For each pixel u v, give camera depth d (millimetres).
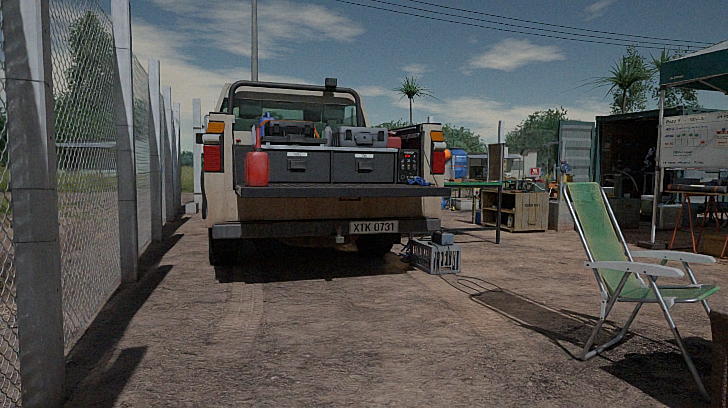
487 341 2512
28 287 1677
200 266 4252
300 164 3388
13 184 1638
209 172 3153
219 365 2163
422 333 2621
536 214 6787
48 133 1689
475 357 2299
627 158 12907
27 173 1649
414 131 3851
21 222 1654
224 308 3020
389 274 4039
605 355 2348
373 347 2407
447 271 4104
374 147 3681
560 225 6923
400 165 3664
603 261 2162
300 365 2177
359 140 3640
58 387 1747
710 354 2381
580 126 12333
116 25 3451
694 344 2513
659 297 1968
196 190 9476
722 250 4962
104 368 2114
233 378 2034
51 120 1723
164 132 7343
